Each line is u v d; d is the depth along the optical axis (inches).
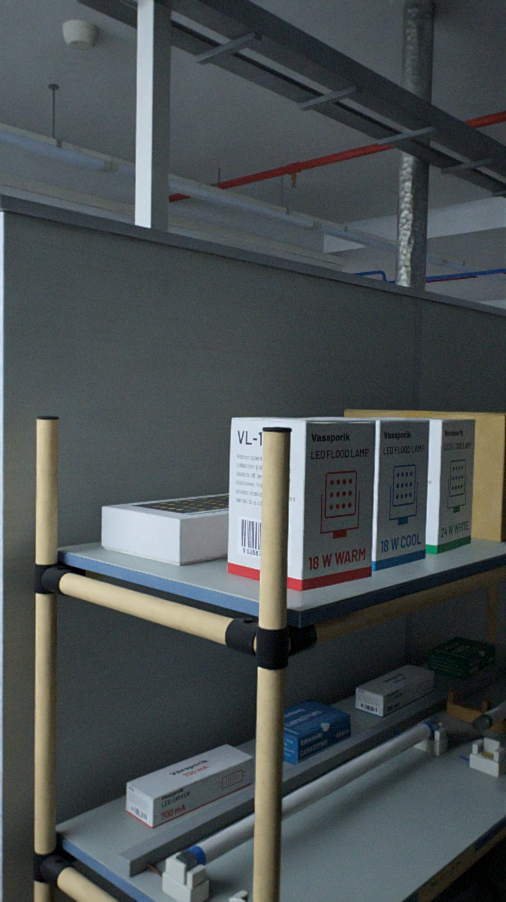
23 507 43.51
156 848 40.53
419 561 41.38
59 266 44.35
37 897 42.42
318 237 184.69
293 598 32.95
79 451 46.01
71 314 45.10
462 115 113.47
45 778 41.99
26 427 43.38
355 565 36.53
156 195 50.68
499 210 156.09
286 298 58.73
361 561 36.82
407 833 43.94
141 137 50.78
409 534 40.78
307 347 60.85
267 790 30.69
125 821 44.58
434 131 70.84
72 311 45.14
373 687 61.70
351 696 64.44
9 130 99.84
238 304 55.03
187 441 52.21
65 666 46.11
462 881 65.02
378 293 67.47
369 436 36.69
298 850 42.04
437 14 84.43
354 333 65.25
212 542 40.48
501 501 47.67
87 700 47.40
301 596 33.32
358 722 59.18
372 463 36.95
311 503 34.22
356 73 61.83
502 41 90.33
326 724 53.87
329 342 62.84
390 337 69.19
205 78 102.37
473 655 69.55
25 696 44.25
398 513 39.85
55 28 89.42
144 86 50.44
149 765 51.31
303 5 83.11
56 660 42.19
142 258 48.63
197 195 125.04
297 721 54.29
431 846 42.69
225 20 51.96
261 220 170.11
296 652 31.23
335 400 63.84
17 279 42.49
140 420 49.21
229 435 55.09
